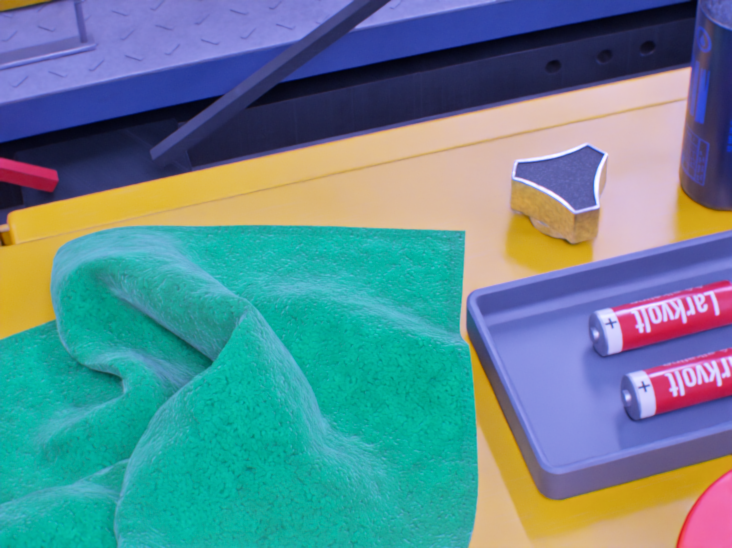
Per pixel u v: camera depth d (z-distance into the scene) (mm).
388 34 2109
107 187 2073
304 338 583
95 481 540
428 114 2274
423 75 2227
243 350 529
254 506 522
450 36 2137
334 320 581
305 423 535
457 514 537
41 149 2124
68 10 2133
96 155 2113
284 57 2029
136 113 2187
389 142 666
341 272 610
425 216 632
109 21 2114
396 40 2119
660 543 530
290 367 544
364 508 531
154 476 521
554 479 533
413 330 575
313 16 2106
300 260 615
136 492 520
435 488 545
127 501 519
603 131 661
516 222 628
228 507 522
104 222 642
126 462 544
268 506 521
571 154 624
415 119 2275
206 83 2084
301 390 543
